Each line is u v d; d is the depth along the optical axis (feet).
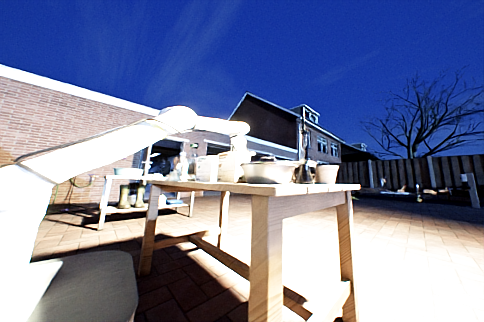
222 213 3.719
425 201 14.729
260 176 1.167
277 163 1.123
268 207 0.916
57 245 3.670
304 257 3.328
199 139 15.988
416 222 6.576
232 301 2.078
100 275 1.351
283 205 1.065
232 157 1.632
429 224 6.290
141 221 5.845
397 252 3.664
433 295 2.278
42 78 9.340
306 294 2.244
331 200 1.655
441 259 3.367
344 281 1.778
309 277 2.634
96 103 10.928
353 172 22.419
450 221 6.888
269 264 0.868
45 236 4.185
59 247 3.553
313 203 1.368
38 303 1.040
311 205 1.340
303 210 1.240
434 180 16.877
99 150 1.212
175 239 2.985
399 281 2.587
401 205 11.652
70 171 1.119
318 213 8.032
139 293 2.188
